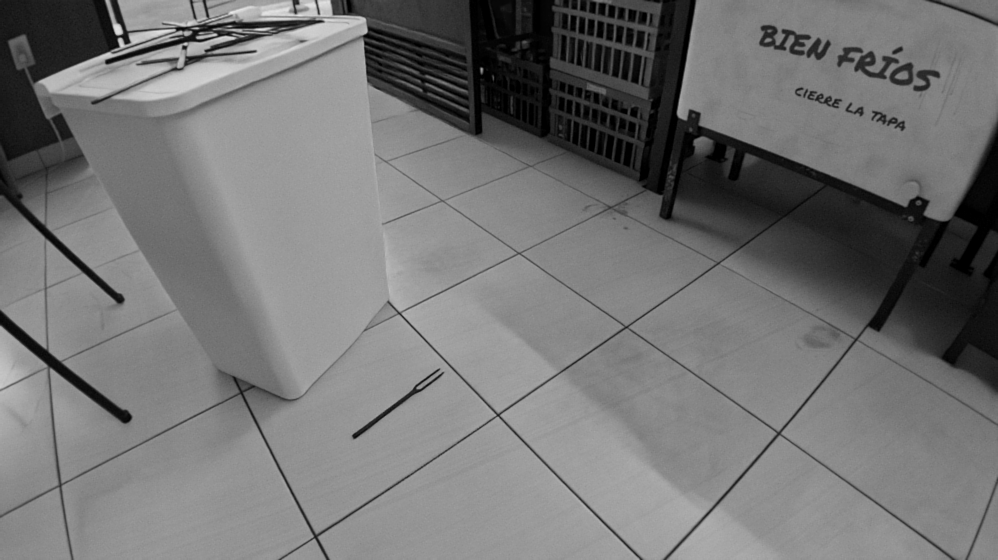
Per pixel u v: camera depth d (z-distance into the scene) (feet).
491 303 3.602
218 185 1.982
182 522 2.346
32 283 3.880
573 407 2.889
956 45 2.254
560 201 4.715
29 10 4.772
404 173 5.215
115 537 2.260
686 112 3.780
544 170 5.214
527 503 2.446
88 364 3.168
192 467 2.591
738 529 2.306
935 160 2.583
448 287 3.751
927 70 2.427
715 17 3.276
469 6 4.965
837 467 2.528
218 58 2.082
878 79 2.655
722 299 3.598
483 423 2.816
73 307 3.630
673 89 4.178
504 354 3.217
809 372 3.047
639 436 2.731
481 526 2.359
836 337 3.275
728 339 3.287
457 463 2.622
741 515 2.359
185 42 2.111
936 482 2.406
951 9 2.194
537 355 3.206
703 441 2.694
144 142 1.837
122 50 2.032
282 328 2.610
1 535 2.173
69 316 3.549
